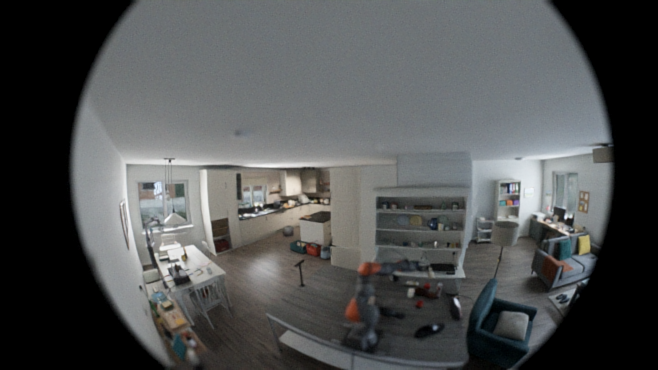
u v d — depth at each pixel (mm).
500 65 269
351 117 791
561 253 1273
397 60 341
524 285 1585
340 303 1520
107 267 218
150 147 1001
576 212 1601
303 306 1447
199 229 3714
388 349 845
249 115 676
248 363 943
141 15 78
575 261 953
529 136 893
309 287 1818
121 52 112
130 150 958
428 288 1592
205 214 3716
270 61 330
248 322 1664
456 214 2198
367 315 925
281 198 6949
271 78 407
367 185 2824
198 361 290
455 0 144
